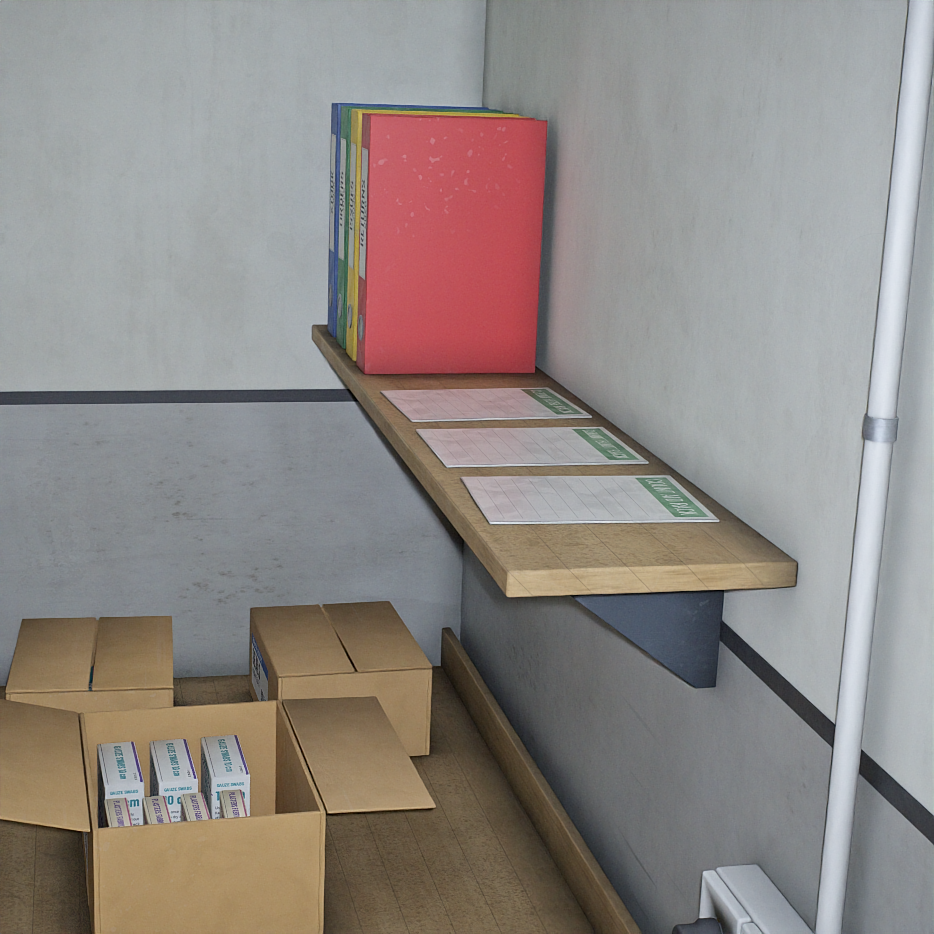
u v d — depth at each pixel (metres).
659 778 1.688
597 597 1.486
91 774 1.956
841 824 1.236
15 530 2.366
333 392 2.417
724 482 1.508
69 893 1.838
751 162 1.435
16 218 2.261
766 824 1.427
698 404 1.567
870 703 1.238
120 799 1.808
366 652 2.230
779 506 1.391
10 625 2.399
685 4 1.580
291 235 2.348
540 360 2.092
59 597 2.404
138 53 2.242
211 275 2.338
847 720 1.217
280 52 2.283
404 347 2.016
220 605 2.460
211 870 1.702
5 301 2.285
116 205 2.286
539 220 2.015
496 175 1.989
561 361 2.002
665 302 1.649
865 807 1.247
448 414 1.810
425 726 2.213
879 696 1.224
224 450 2.403
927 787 1.158
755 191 1.428
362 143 1.991
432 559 2.515
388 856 1.949
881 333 1.149
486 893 1.874
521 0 2.147
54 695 2.069
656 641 1.510
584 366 1.913
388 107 2.153
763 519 1.424
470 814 2.062
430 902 1.850
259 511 2.437
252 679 2.378
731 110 1.476
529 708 2.170
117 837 1.667
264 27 2.270
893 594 1.200
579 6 1.906
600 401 1.857
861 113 1.235
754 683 1.447
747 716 1.463
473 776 2.167
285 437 2.418
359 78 2.315
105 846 1.666
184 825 1.682
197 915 1.710
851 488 1.262
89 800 1.724
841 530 1.280
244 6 2.257
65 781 1.748
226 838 1.697
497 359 2.046
